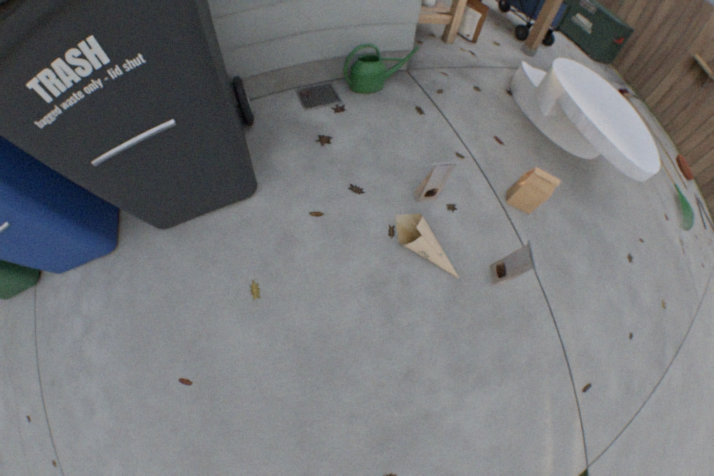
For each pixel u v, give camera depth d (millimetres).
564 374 766
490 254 952
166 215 881
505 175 1086
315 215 1013
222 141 669
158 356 825
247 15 830
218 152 703
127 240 990
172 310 888
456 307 885
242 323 875
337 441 734
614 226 995
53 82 267
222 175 812
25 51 176
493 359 813
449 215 1011
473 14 1348
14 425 597
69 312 867
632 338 778
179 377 801
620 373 727
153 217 854
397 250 963
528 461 652
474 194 1047
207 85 486
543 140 1184
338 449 724
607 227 993
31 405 671
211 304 898
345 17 962
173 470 666
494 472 654
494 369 800
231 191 921
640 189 1099
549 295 885
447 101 1257
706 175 1007
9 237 504
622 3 1101
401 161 1103
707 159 938
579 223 1000
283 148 1134
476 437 715
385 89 1280
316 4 870
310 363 829
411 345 845
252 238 985
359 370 820
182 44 364
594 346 792
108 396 751
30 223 522
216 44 638
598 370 751
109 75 337
